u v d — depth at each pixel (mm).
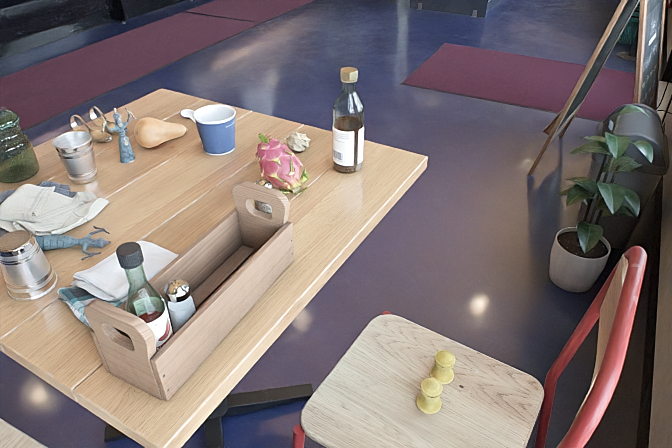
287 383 1571
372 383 1023
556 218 2256
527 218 2256
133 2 4779
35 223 894
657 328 1590
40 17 4083
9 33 3902
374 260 2031
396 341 1109
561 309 1816
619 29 2346
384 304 1839
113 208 993
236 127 1272
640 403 1499
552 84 3491
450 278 1947
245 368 714
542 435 1122
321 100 3274
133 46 4147
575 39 4333
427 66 3755
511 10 5072
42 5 4068
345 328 1749
